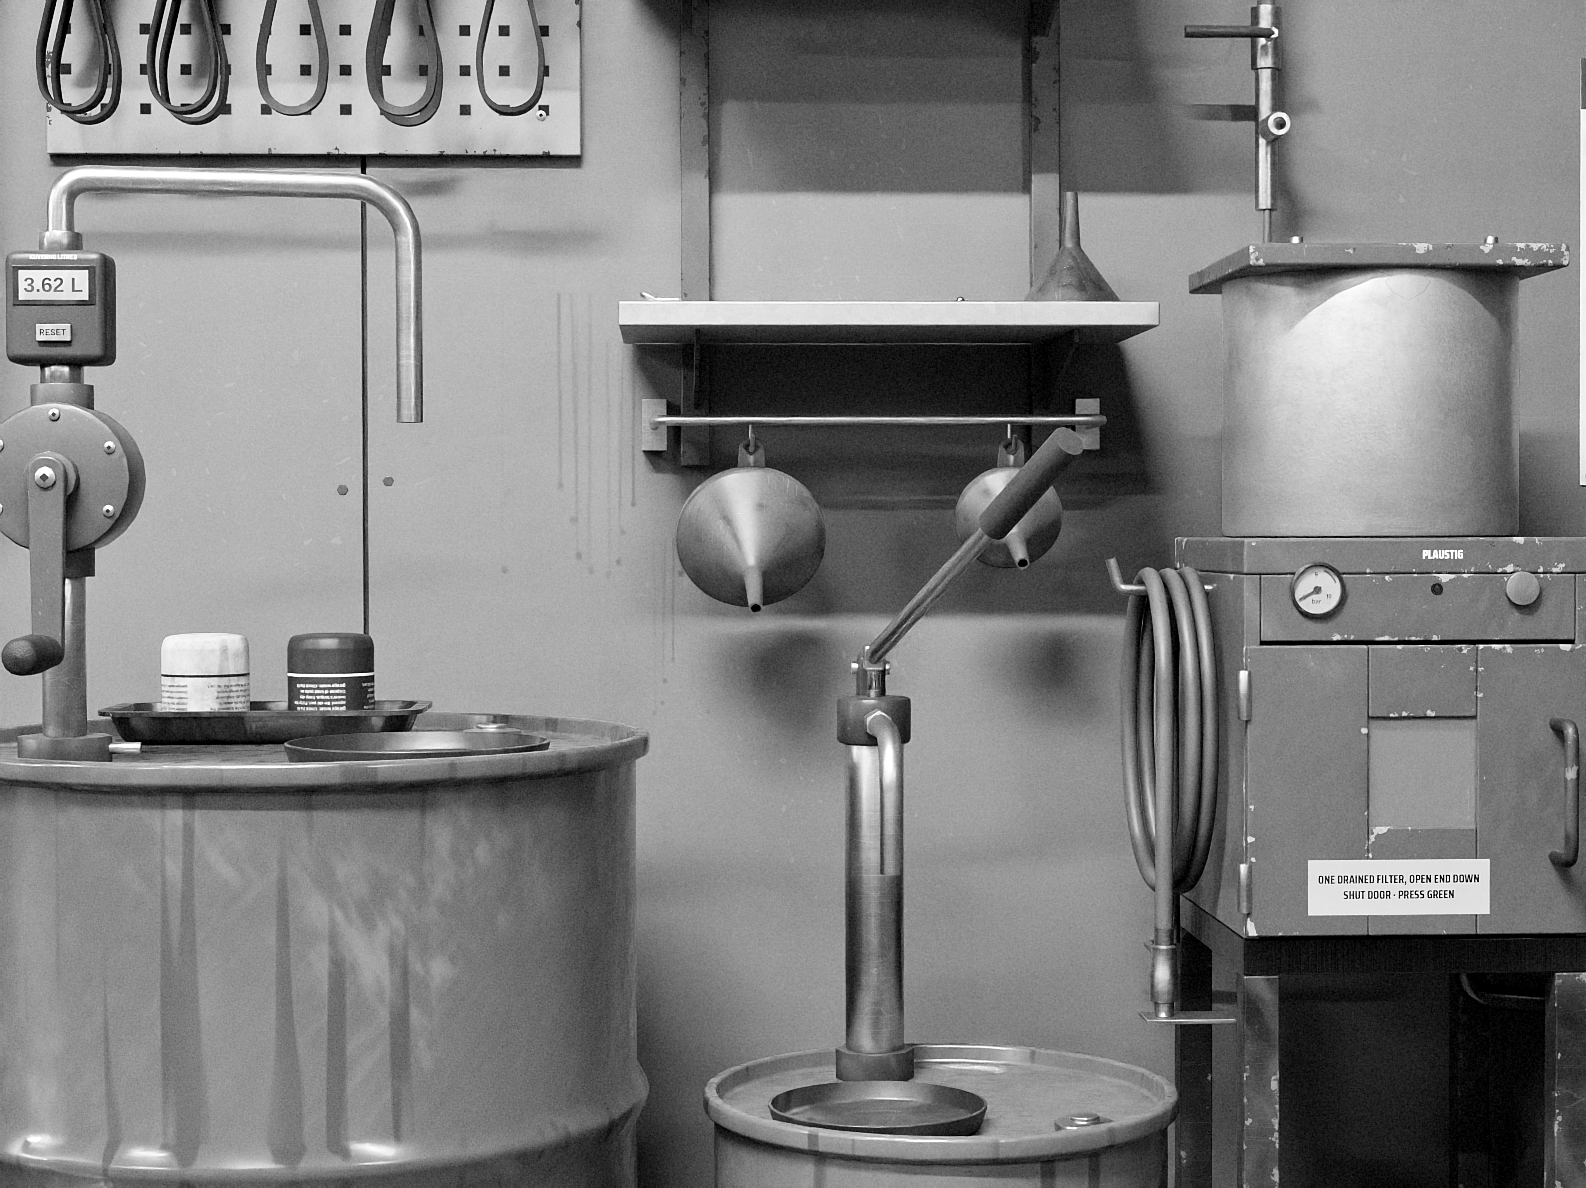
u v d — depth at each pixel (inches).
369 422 104.05
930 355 104.94
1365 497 89.81
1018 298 105.05
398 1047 79.28
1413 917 88.07
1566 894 88.27
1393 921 88.04
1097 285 100.56
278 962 78.26
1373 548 88.33
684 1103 105.09
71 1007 79.30
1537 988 98.84
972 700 105.27
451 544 104.28
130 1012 78.59
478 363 104.19
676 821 104.86
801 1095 87.80
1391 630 88.41
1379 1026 106.22
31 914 80.02
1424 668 87.93
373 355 104.01
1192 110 105.20
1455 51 105.61
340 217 103.86
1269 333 91.55
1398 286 89.55
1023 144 104.94
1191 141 105.22
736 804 104.95
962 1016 105.50
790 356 104.71
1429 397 89.71
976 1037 105.54
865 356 104.83
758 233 104.56
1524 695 88.09
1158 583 92.28
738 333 98.35
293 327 103.86
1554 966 88.86
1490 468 90.82
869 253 104.76
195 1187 78.05
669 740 104.79
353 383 104.00
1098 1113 87.17
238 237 103.70
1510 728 88.09
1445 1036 106.35
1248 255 89.16
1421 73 105.57
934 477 105.04
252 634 104.02
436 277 104.06
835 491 104.88
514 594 104.42
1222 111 105.25
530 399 104.30
